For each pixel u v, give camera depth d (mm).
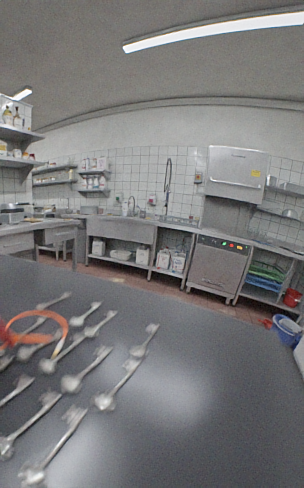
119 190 2943
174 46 867
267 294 1910
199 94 1510
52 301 496
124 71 1370
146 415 226
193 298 2225
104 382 280
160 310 477
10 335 294
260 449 151
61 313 459
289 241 1700
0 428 204
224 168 1453
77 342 352
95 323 424
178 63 1076
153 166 2447
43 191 3874
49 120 2831
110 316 434
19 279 654
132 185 2778
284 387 225
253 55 667
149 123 2147
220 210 2098
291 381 232
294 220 1524
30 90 1728
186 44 809
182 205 2467
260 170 1235
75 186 3385
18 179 1754
